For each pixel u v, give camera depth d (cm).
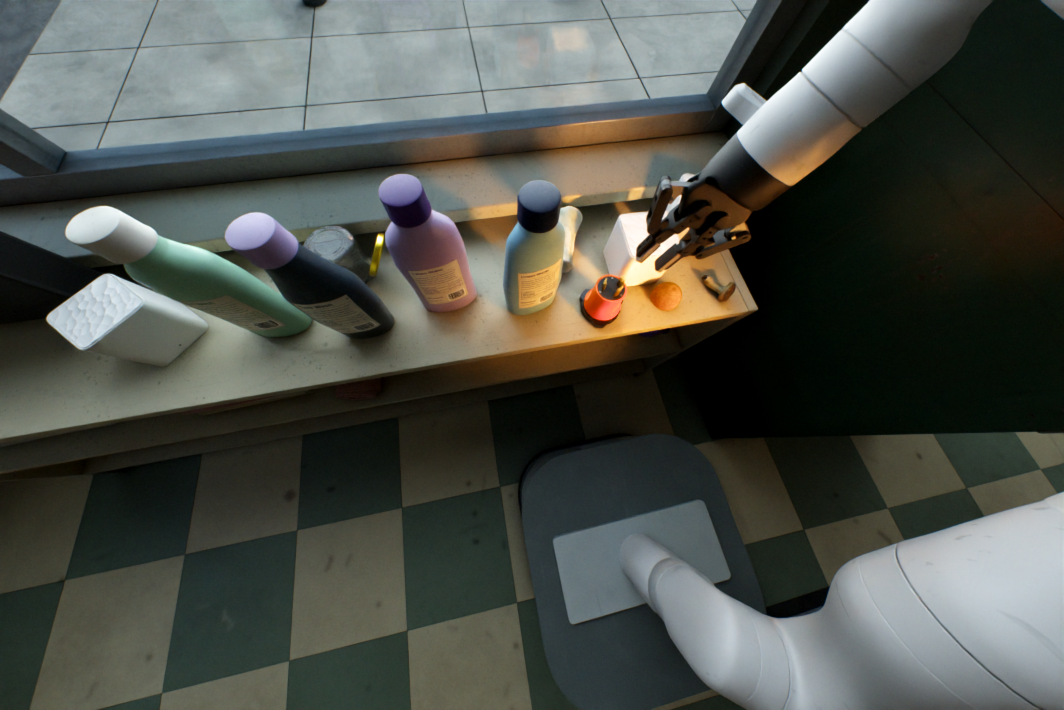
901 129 43.9
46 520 85.0
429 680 76.2
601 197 54.3
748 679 29.7
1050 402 35.6
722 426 92.8
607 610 57.7
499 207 51.9
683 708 76.1
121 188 48.7
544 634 56.9
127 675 74.5
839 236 53.9
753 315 74.8
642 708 53.8
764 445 99.3
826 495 94.7
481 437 96.9
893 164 45.4
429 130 51.0
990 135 36.6
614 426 99.7
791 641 32.0
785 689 29.5
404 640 78.8
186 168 47.7
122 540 84.0
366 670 76.5
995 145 36.4
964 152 38.7
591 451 68.6
